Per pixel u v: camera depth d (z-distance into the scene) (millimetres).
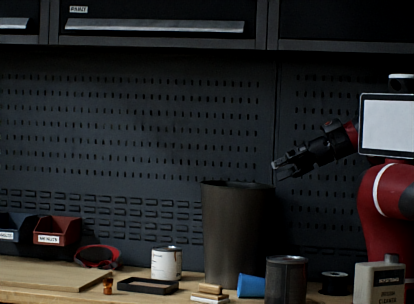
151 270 2827
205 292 2534
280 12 2713
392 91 2428
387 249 2386
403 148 2386
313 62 2871
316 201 2882
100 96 3040
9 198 3129
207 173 2962
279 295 2444
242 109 2929
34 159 3103
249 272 2710
